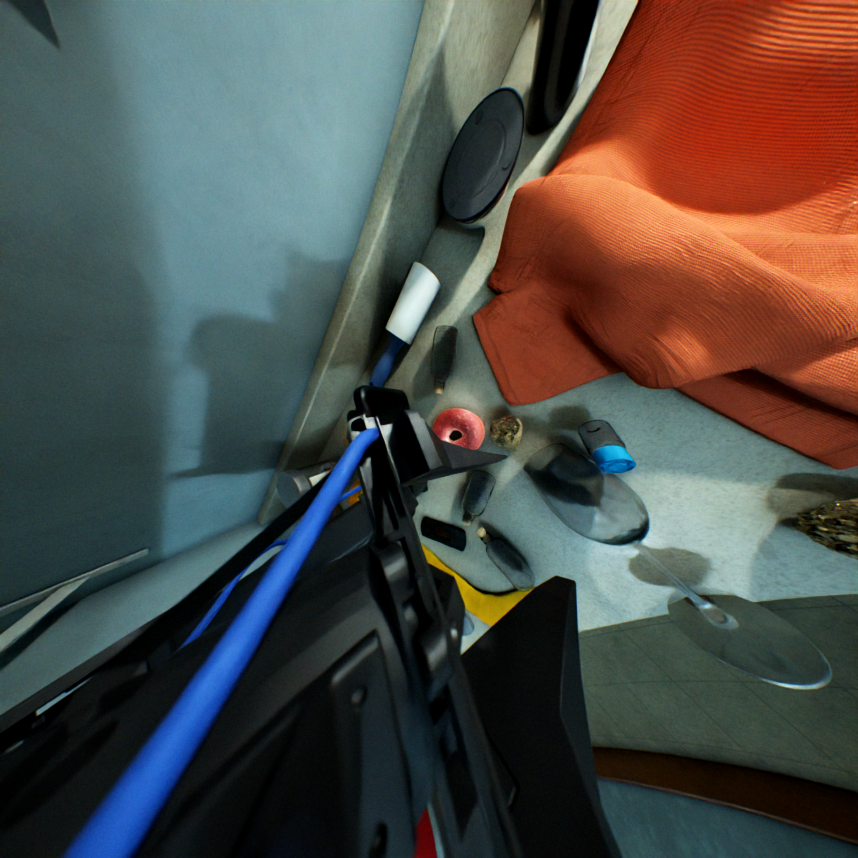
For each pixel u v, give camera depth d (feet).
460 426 0.949
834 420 0.572
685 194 0.594
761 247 0.516
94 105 0.420
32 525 0.786
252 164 0.541
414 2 0.589
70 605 1.145
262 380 0.932
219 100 0.476
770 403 0.600
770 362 0.487
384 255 0.832
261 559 1.629
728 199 0.570
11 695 0.988
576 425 0.806
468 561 1.160
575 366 0.758
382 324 1.096
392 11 0.570
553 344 0.779
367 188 0.726
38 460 0.670
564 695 0.225
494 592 1.116
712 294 0.471
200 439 0.930
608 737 3.834
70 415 0.637
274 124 0.531
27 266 0.468
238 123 0.501
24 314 0.499
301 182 0.611
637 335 0.563
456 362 0.986
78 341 0.555
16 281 0.473
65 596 1.012
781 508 0.637
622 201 0.491
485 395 0.949
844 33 0.466
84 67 0.405
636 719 3.573
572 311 0.683
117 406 0.679
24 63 0.388
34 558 0.873
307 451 1.459
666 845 3.193
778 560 0.660
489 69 0.704
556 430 0.840
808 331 0.446
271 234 0.634
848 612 2.490
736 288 0.455
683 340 0.517
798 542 0.639
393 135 0.676
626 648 3.422
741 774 3.109
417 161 0.702
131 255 0.516
